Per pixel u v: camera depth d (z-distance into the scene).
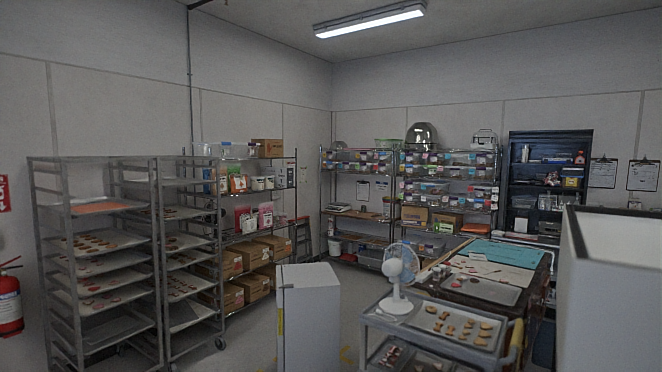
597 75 3.350
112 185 2.652
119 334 2.291
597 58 3.337
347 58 4.885
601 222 2.018
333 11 3.225
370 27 3.637
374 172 4.399
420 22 3.479
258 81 3.948
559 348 1.301
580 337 1.031
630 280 0.950
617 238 1.981
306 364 2.327
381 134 4.800
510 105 3.819
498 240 3.515
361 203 5.104
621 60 3.235
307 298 2.269
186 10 3.135
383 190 4.862
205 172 3.116
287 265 2.677
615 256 1.994
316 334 2.314
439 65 4.238
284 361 2.309
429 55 4.299
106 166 2.673
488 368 1.481
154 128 2.969
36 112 2.289
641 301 0.940
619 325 0.973
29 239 2.310
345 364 2.736
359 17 3.262
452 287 2.243
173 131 3.119
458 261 2.774
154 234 2.336
